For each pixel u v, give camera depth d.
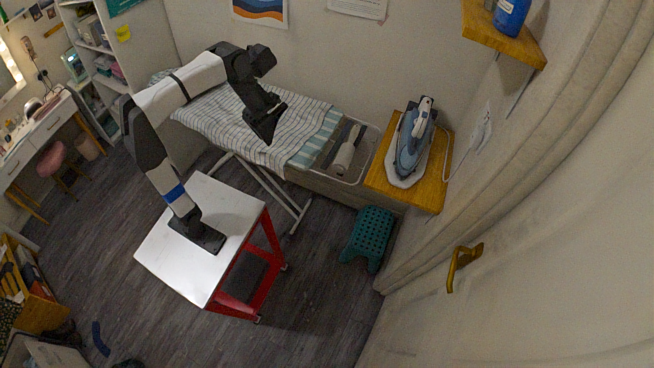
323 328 1.223
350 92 1.074
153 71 1.272
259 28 1.028
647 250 0.103
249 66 0.516
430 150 0.892
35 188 1.443
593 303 0.150
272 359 1.092
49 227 1.382
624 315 0.098
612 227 0.170
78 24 1.011
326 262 1.481
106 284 1.221
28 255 1.036
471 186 0.529
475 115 0.739
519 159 0.383
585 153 0.264
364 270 1.451
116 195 1.670
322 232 1.608
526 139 0.356
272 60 0.579
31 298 0.727
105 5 0.822
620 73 0.183
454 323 0.465
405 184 0.779
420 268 0.855
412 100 0.962
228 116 1.025
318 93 1.158
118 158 1.905
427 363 0.460
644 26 0.123
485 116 0.593
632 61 0.161
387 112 1.061
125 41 1.020
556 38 0.299
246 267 1.142
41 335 0.720
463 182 0.645
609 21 0.163
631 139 0.167
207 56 0.461
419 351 0.542
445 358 0.409
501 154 0.421
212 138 0.986
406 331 0.730
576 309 0.172
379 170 0.830
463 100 0.852
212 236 0.690
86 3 1.169
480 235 0.565
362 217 1.432
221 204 0.770
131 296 1.210
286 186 1.820
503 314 0.319
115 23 0.919
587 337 0.132
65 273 1.185
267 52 0.565
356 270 1.451
